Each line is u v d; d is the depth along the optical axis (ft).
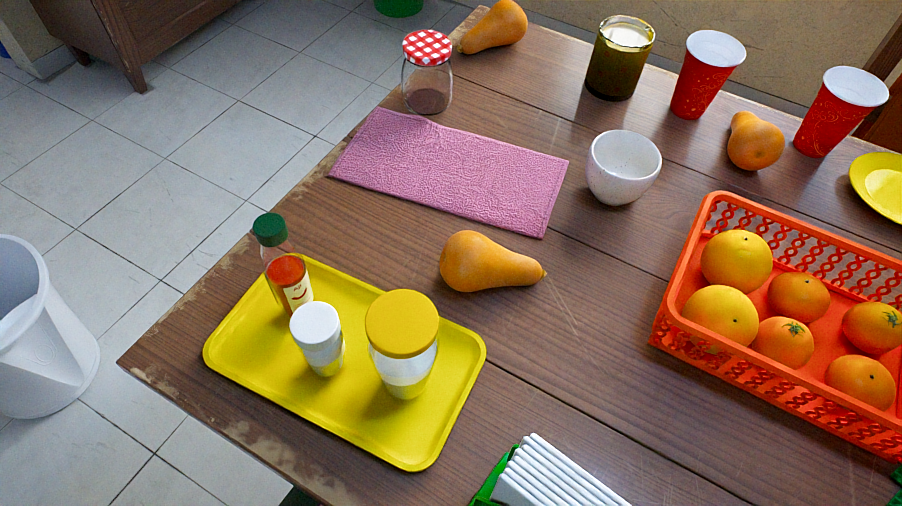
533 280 2.082
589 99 2.805
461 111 2.709
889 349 1.933
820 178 2.550
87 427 4.146
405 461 1.716
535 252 2.233
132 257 5.039
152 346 1.924
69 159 5.698
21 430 4.112
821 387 1.684
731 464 1.778
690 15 6.316
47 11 5.882
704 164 2.569
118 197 5.436
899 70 5.666
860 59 5.772
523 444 1.397
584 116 2.727
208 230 5.253
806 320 2.007
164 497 3.891
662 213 2.384
